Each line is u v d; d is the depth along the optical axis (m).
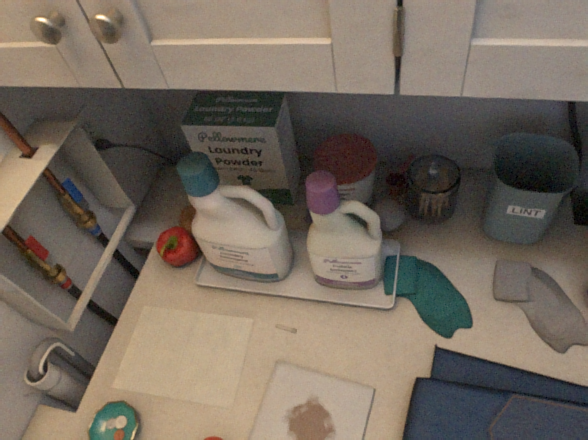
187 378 0.831
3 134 0.722
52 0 0.444
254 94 0.912
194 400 0.805
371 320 0.843
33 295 0.808
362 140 0.935
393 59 0.413
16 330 0.784
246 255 0.838
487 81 0.409
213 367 0.836
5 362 0.767
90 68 0.508
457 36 0.381
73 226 0.889
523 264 0.842
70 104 0.855
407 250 0.918
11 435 0.792
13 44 0.509
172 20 0.442
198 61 0.466
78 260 0.919
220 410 0.789
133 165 1.067
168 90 1.040
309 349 0.829
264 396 0.788
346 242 0.770
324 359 0.814
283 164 0.927
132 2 0.429
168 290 0.949
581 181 0.977
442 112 0.916
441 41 0.388
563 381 0.726
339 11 0.387
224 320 0.888
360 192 0.925
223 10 0.421
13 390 0.788
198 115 0.901
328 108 0.976
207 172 0.734
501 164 0.889
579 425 0.643
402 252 0.917
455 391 0.709
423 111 0.925
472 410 0.688
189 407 0.800
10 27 0.495
